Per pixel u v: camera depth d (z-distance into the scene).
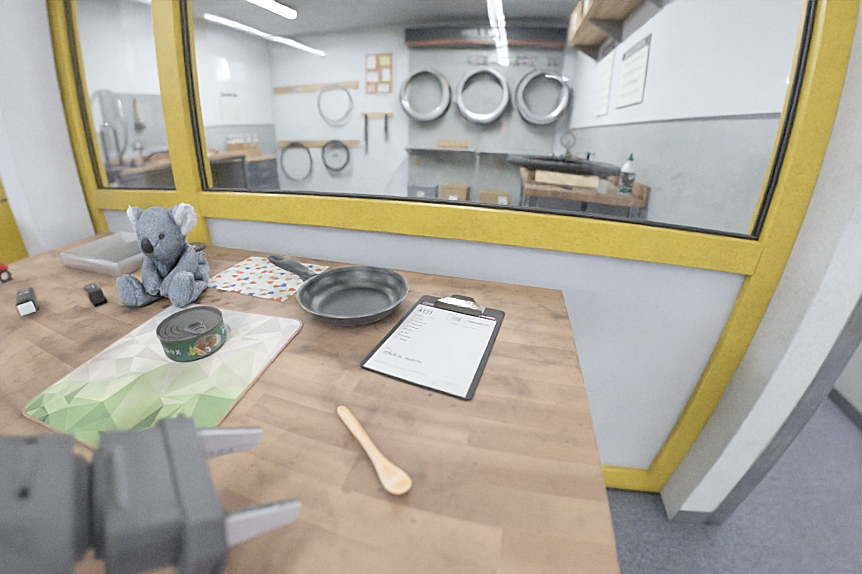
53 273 0.680
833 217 0.490
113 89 2.531
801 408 0.615
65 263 0.718
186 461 0.182
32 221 0.925
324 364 0.453
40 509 0.103
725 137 0.874
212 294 0.626
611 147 2.143
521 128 4.148
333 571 0.216
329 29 4.177
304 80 4.591
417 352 0.482
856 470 0.892
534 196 1.648
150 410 0.340
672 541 0.811
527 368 0.458
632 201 1.504
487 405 0.393
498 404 0.394
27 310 0.474
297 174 5.238
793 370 0.591
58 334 0.454
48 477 0.113
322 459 0.313
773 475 0.957
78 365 0.394
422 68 3.892
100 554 0.124
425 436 0.348
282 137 5.042
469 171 4.539
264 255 0.832
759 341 0.673
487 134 4.284
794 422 0.633
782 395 0.620
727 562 0.721
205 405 0.360
